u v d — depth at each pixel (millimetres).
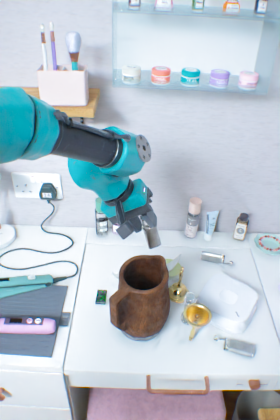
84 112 807
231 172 1059
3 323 819
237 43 838
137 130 983
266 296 965
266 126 969
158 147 1013
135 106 942
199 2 693
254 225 1179
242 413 1388
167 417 1008
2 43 846
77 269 1012
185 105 938
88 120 967
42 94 792
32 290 939
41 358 802
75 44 741
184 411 1018
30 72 889
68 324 876
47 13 806
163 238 1136
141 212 746
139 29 823
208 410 1021
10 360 794
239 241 1137
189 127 975
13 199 1127
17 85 909
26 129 408
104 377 844
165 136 993
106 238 1126
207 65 871
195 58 861
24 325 819
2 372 804
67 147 498
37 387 843
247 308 880
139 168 645
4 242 1070
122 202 718
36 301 921
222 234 1161
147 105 940
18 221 1181
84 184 680
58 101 803
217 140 997
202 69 877
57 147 478
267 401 1312
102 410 1012
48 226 1161
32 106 415
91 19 814
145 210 741
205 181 1079
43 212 1157
